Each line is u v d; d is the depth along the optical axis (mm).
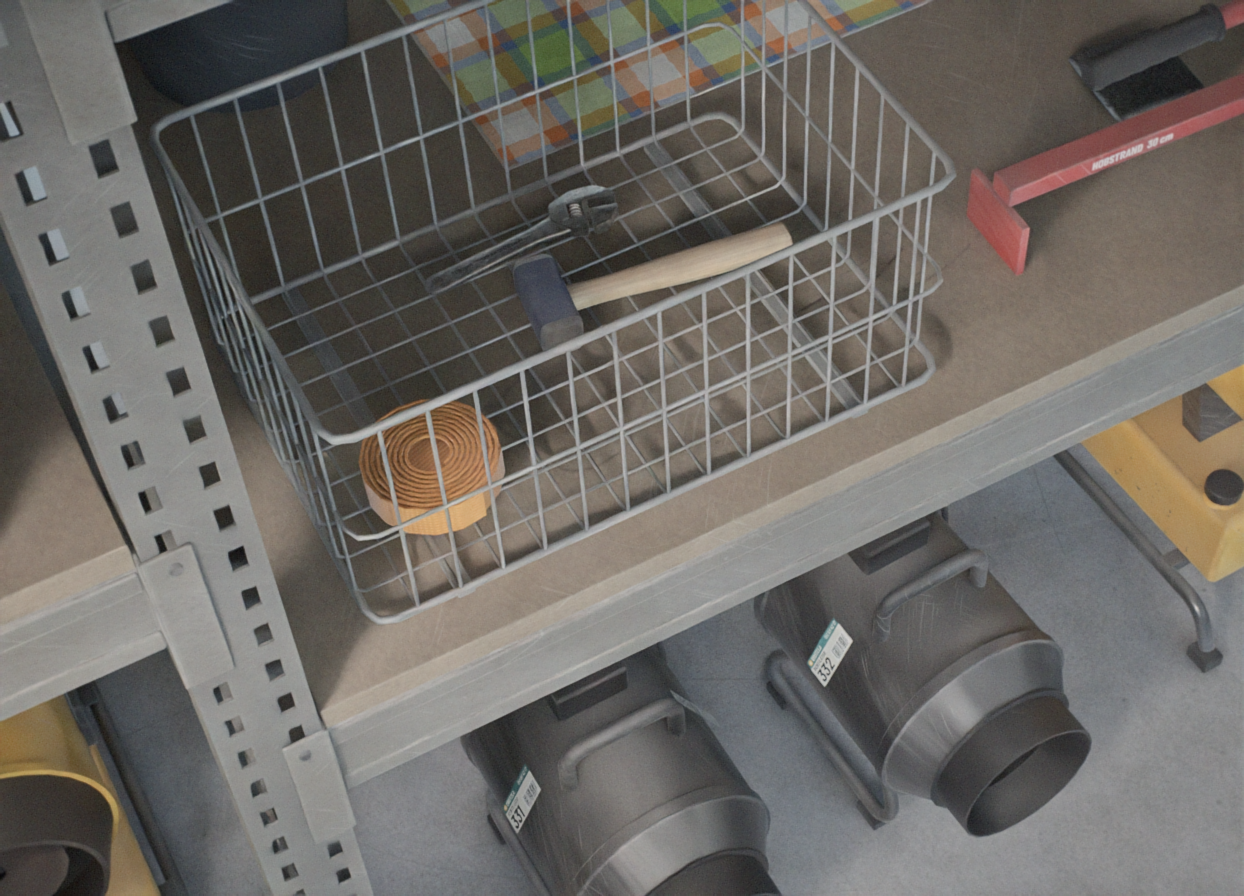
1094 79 1902
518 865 2860
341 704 1754
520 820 2630
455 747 2977
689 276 1982
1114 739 2936
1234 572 3096
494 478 1837
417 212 2094
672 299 1659
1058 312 1976
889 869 2831
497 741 2664
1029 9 2235
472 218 2086
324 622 1801
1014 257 1994
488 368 1966
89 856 2457
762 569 1926
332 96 2203
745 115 2157
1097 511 3174
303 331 1998
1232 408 2748
